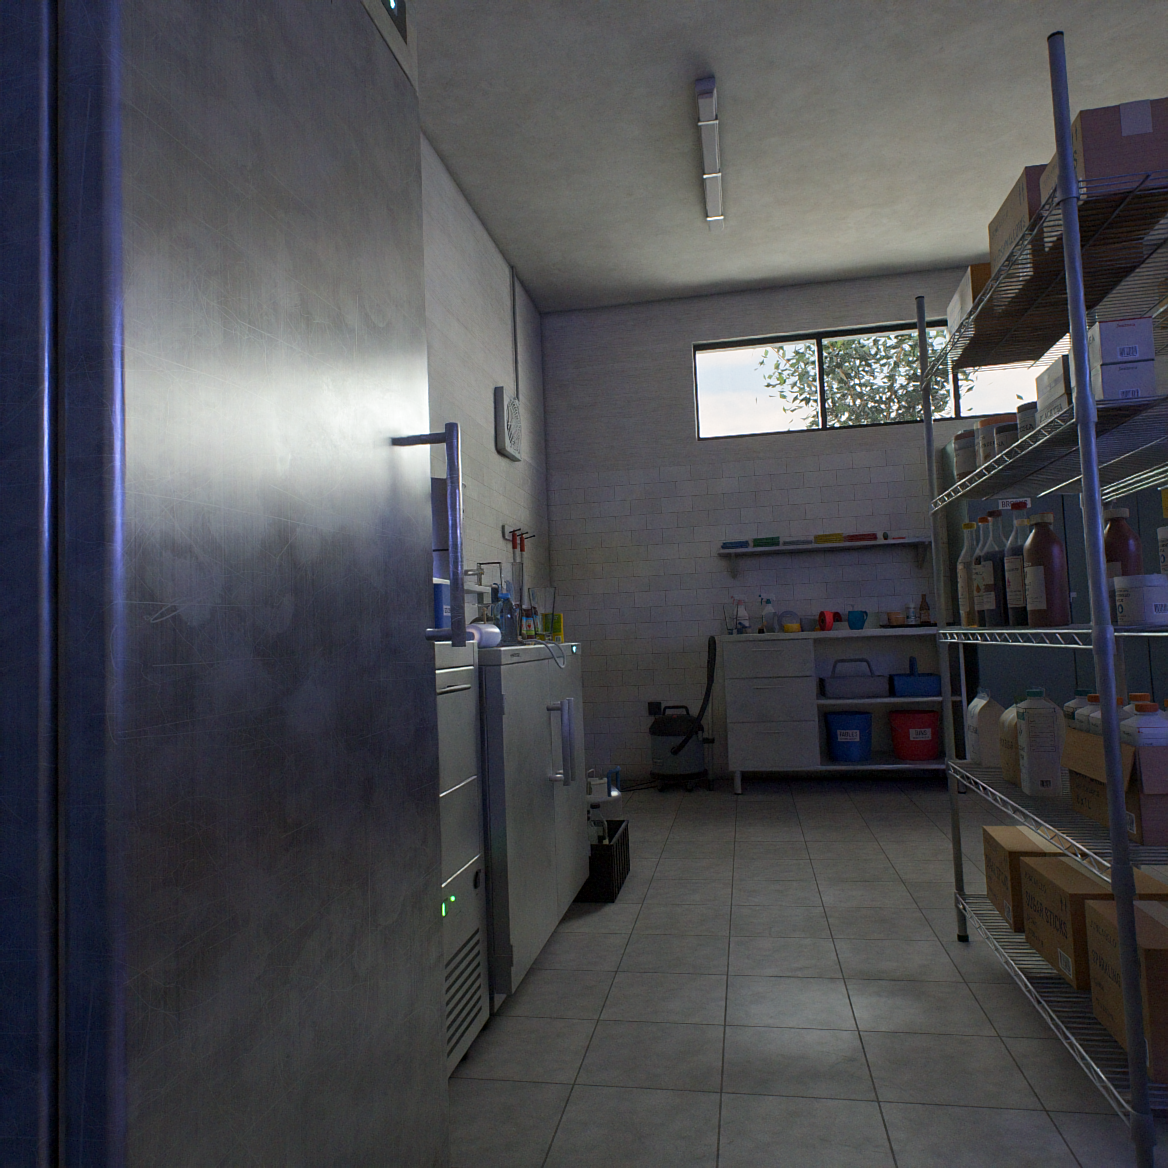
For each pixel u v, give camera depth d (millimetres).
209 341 798
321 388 1010
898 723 4850
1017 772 2054
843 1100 1671
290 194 962
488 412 4442
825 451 5386
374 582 1127
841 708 5266
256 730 841
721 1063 1834
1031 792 1939
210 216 810
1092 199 1527
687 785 5004
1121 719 1645
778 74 3393
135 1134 653
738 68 3347
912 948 2442
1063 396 1688
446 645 1794
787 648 4794
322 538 994
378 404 1170
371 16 1228
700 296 5589
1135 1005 1350
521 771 2164
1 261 700
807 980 2249
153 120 735
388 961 1109
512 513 4807
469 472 4075
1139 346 1480
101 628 663
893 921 2671
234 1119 774
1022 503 2066
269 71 930
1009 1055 1818
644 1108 1671
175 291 753
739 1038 1943
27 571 678
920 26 3153
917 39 3223
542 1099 1719
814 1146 1526
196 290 782
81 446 676
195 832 741
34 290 692
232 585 814
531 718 2290
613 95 3483
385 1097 1080
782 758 4765
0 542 685
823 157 4004
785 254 5021
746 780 5309
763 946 2504
